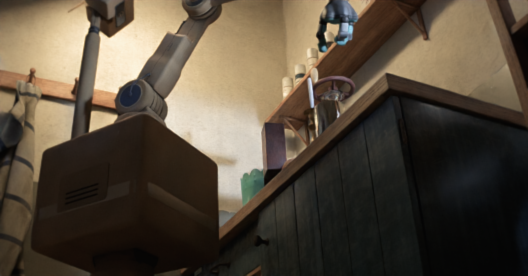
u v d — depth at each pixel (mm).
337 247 1251
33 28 2381
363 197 1197
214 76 2699
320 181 1370
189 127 2504
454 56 1815
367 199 1183
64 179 1402
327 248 1287
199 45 2748
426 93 1207
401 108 1168
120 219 1257
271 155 1689
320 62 2274
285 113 2581
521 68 1114
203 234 1444
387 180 1133
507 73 1592
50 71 2322
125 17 1975
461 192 1126
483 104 1286
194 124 2523
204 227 1457
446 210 1083
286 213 1497
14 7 2385
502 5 1204
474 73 1718
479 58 1708
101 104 2337
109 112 2360
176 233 1342
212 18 1769
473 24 1755
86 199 1333
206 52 2747
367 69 2273
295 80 2582
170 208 1347
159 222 1294
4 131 2031
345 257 1215
